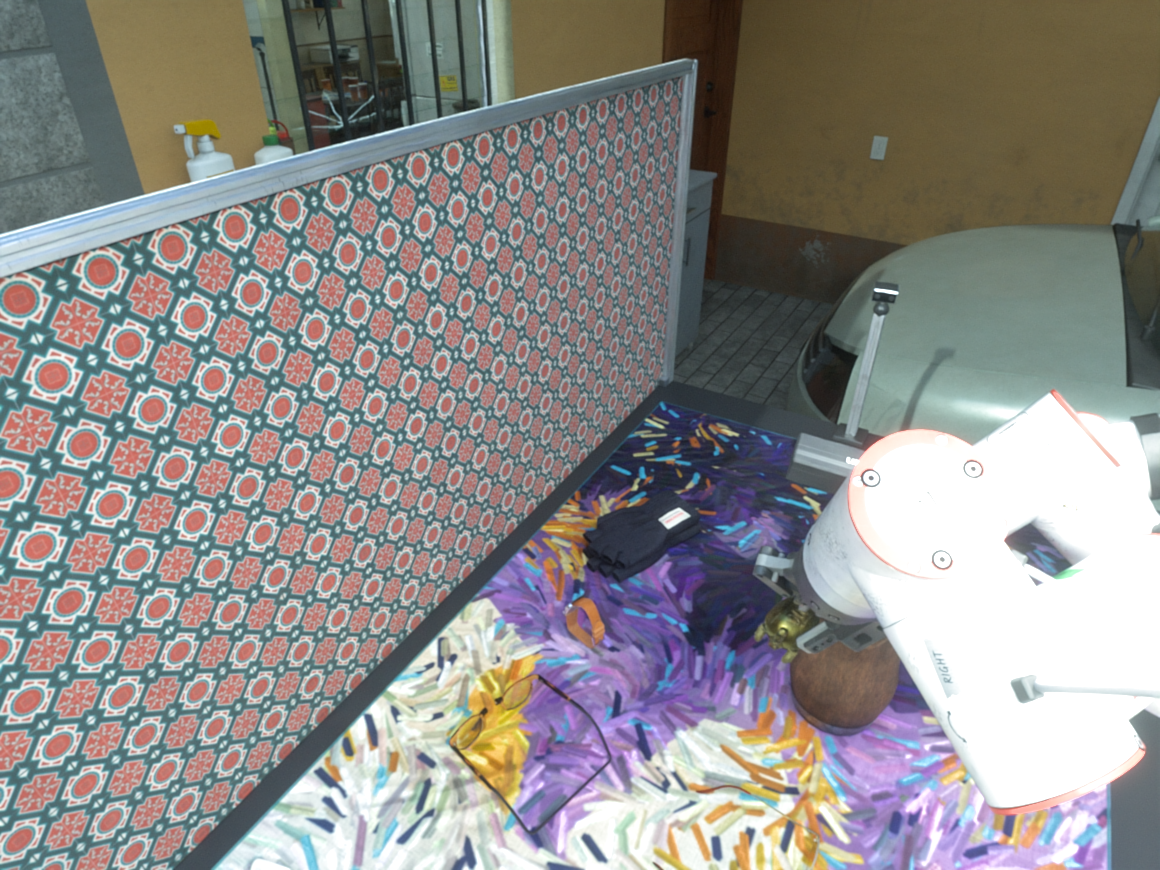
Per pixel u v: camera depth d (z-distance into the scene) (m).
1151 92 3.142
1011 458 0.583
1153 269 2.189
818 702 0.886
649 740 0.913
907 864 0.784
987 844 0.801
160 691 0.700
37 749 0.604
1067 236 2.501
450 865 0.785
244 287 0.657
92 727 0.645
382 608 0.983
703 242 3.469
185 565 0.686
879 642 0.813
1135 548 0.415
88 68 1.326
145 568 0.649
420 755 0.895
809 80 3.831
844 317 2.261
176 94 1.480
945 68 3.496
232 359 0.668
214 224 0.614
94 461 0.581
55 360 0.533
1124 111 3.224
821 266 4.283
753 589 1.132
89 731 0.643
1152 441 0.640
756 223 4.355
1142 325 1.842
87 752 0.647
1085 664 0.347
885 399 1.868
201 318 0.629
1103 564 0.405
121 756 0.680
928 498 0.370
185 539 0.678
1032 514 0.591
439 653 1.027
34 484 0.544
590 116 1.088
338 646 0.923
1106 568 0.400
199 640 0.725
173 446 0.640
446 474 1.027
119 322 0.567
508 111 0.885
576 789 0.859
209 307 0.632
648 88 1.222
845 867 0.782
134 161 1.448
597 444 1.462
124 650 0.653
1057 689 0.319
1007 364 1.757
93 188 1.394
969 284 2.208
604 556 1.146
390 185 0.778
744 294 4.473
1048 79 3.311
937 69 3.515
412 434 0.934
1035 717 0.336
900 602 0.376
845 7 3.583
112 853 0.701
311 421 0.776
